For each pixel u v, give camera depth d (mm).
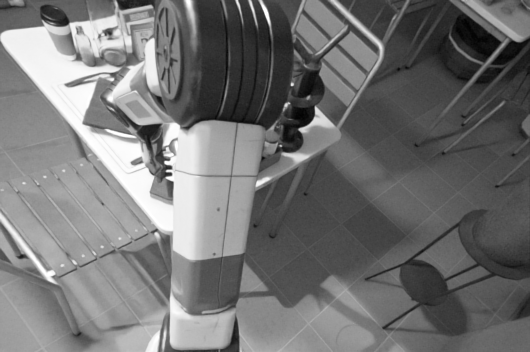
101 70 1033
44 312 1376
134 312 1452
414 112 2675
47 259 1030
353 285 1798
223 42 238
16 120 1758
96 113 916
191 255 346
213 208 320
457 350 1601
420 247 2043
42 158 1695
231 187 317
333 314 1685
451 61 2952
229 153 296
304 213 1953
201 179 298
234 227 348
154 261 1583
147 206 859
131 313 1447
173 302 409
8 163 1640
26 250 1044
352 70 1404
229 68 247
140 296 1490
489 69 2914
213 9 233
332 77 1471
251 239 1776
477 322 1877
